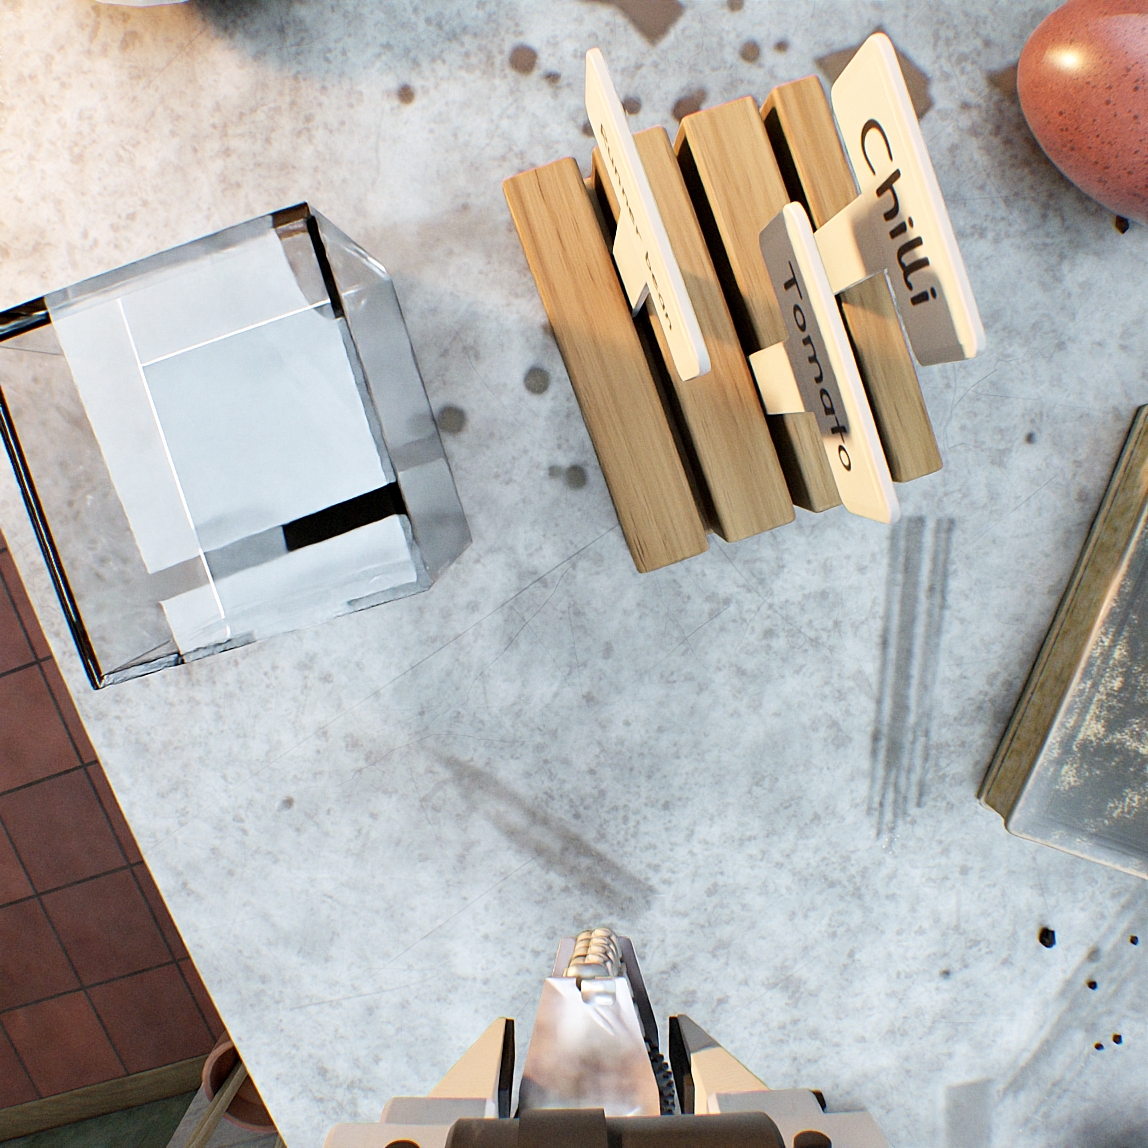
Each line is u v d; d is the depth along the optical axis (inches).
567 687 10.59
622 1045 7.56
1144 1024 11.30
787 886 10.96
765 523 8.97
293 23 9.50
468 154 9.72
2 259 9.84
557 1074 7.55
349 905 10.98
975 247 9.87
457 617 10.46
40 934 49.11
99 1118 50.16
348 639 10.50
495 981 11.14
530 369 10.06
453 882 10.94
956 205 9.80
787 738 10.69
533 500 10.27
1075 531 10.34
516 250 9.88
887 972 11.15
